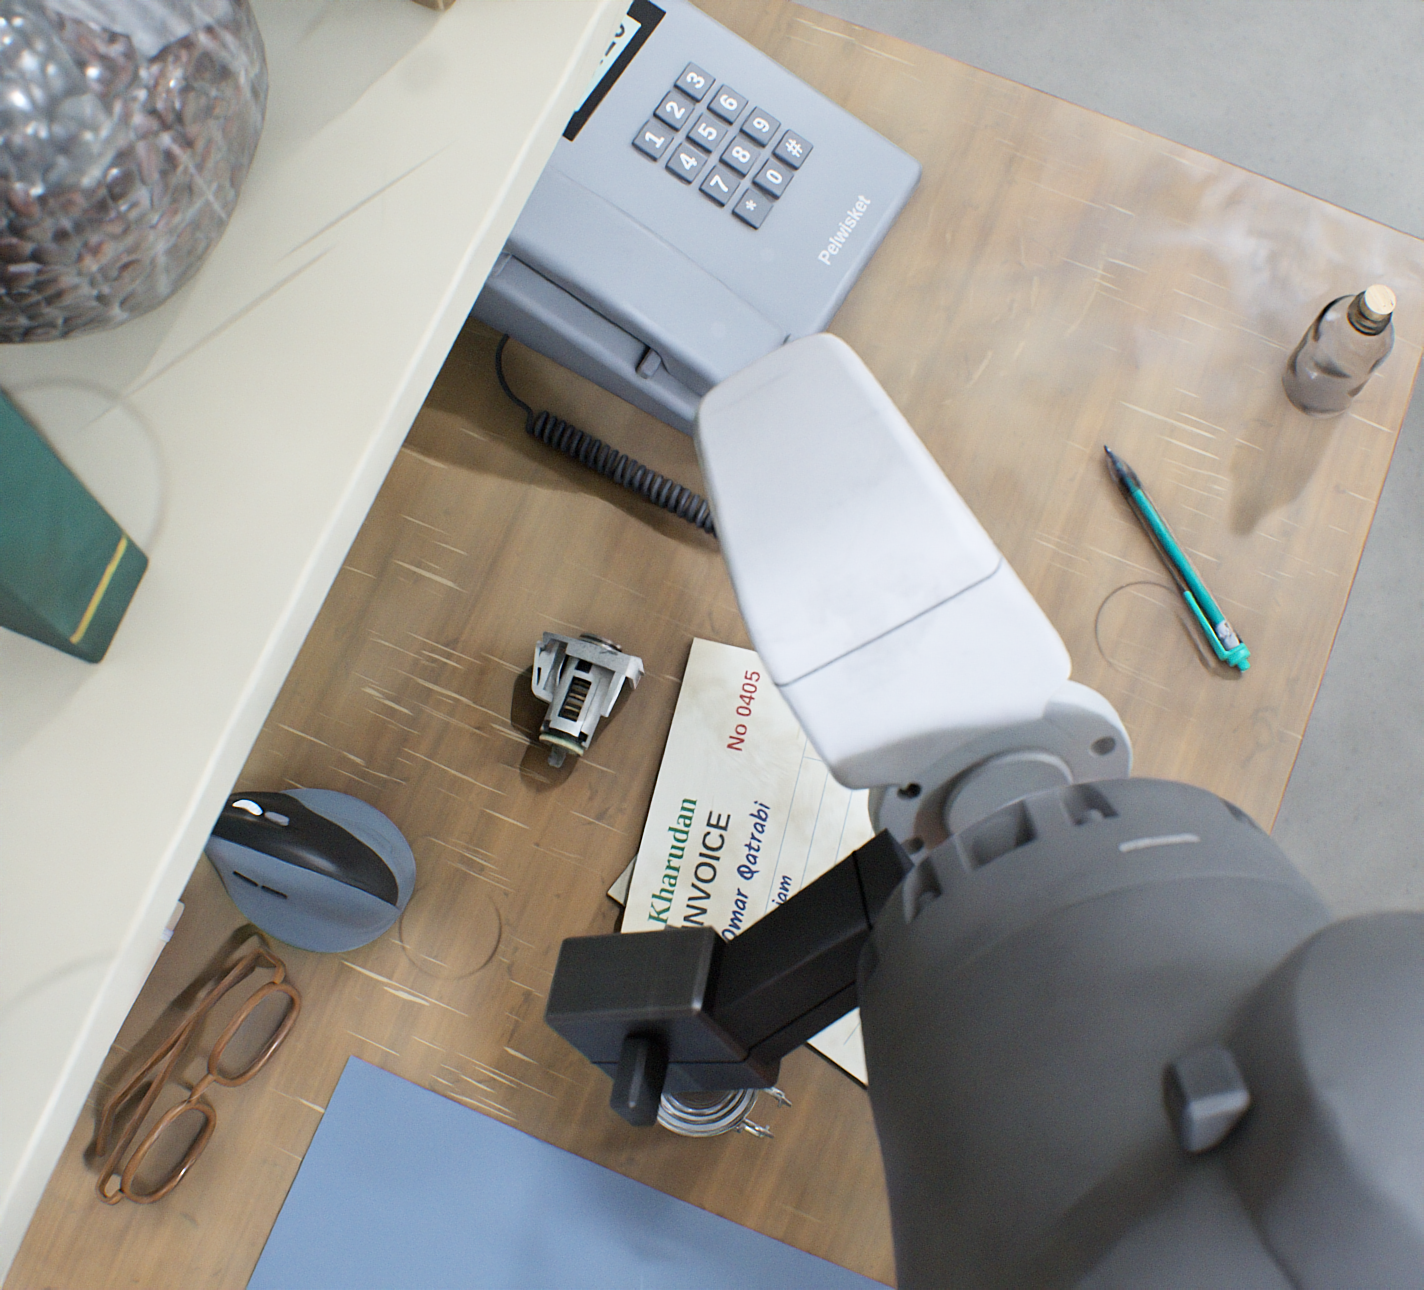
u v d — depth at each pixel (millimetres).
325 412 422
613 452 897
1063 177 957
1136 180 957
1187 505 904
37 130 352
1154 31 1864
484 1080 826
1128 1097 295
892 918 368
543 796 863
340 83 447
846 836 853
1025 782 418
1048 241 946
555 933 845
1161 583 893
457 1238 804
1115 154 961
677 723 868
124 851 392
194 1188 811
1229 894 337
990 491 906
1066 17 1868
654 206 899
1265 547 898
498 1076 826
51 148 355
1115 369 925
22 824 394
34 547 351
